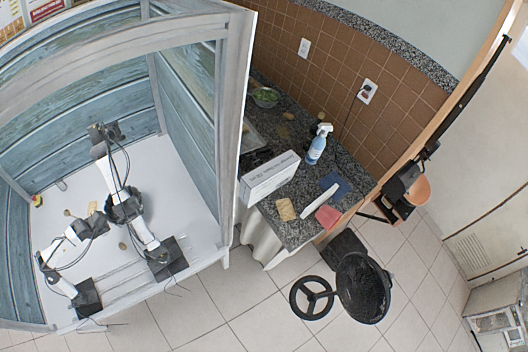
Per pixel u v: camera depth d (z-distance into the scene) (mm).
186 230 1100
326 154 1258
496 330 1019
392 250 2006
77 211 995
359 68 875
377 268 772
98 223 671
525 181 1004
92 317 705
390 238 2088
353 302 838
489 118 1225
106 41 155
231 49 273
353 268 925
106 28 658
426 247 2087
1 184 588
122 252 949
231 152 488
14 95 103
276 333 1430
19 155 685
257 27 1308
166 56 710
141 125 1288
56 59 124
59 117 796
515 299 882
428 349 1357
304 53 1096
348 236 1690
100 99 936
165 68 795
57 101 726
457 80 508
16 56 361
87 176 1141
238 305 1521
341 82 1005
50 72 128
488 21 283
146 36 190
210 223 1150
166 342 1227
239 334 1385
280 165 924
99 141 636
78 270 814
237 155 509
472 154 1534
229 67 299
